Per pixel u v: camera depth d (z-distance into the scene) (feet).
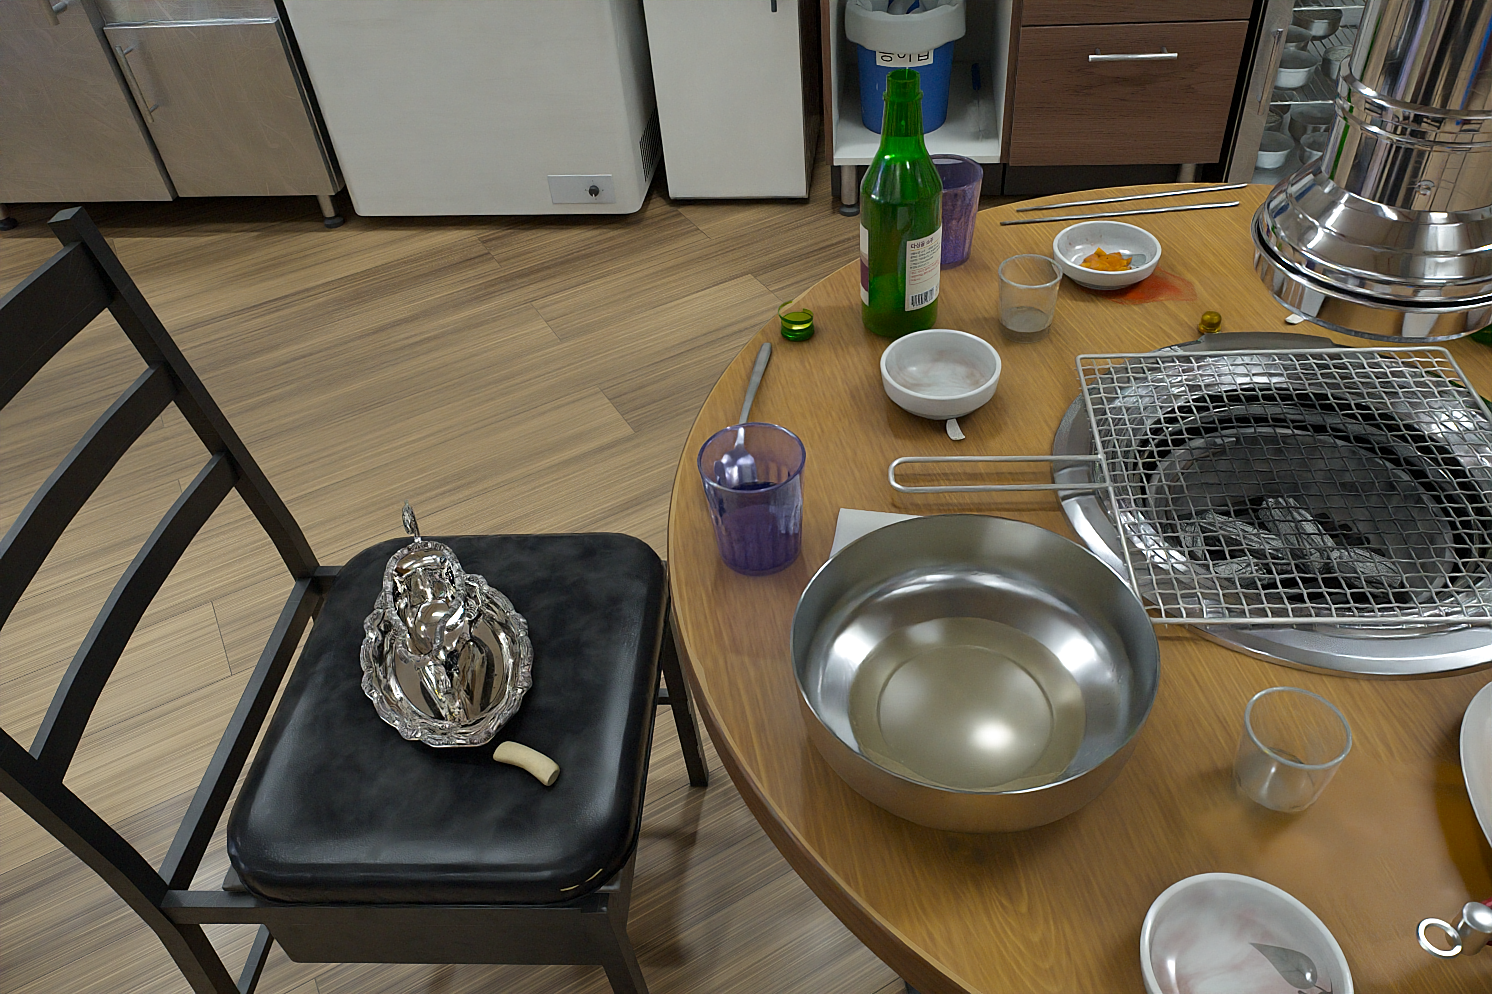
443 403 7.091
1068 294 3.212
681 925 4.413
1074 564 2.166
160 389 3.433
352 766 3.245
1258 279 3.203
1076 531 2.487
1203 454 2.834
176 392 3.503
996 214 3.579
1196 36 7.280
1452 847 1.891
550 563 3.802
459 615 3.440
